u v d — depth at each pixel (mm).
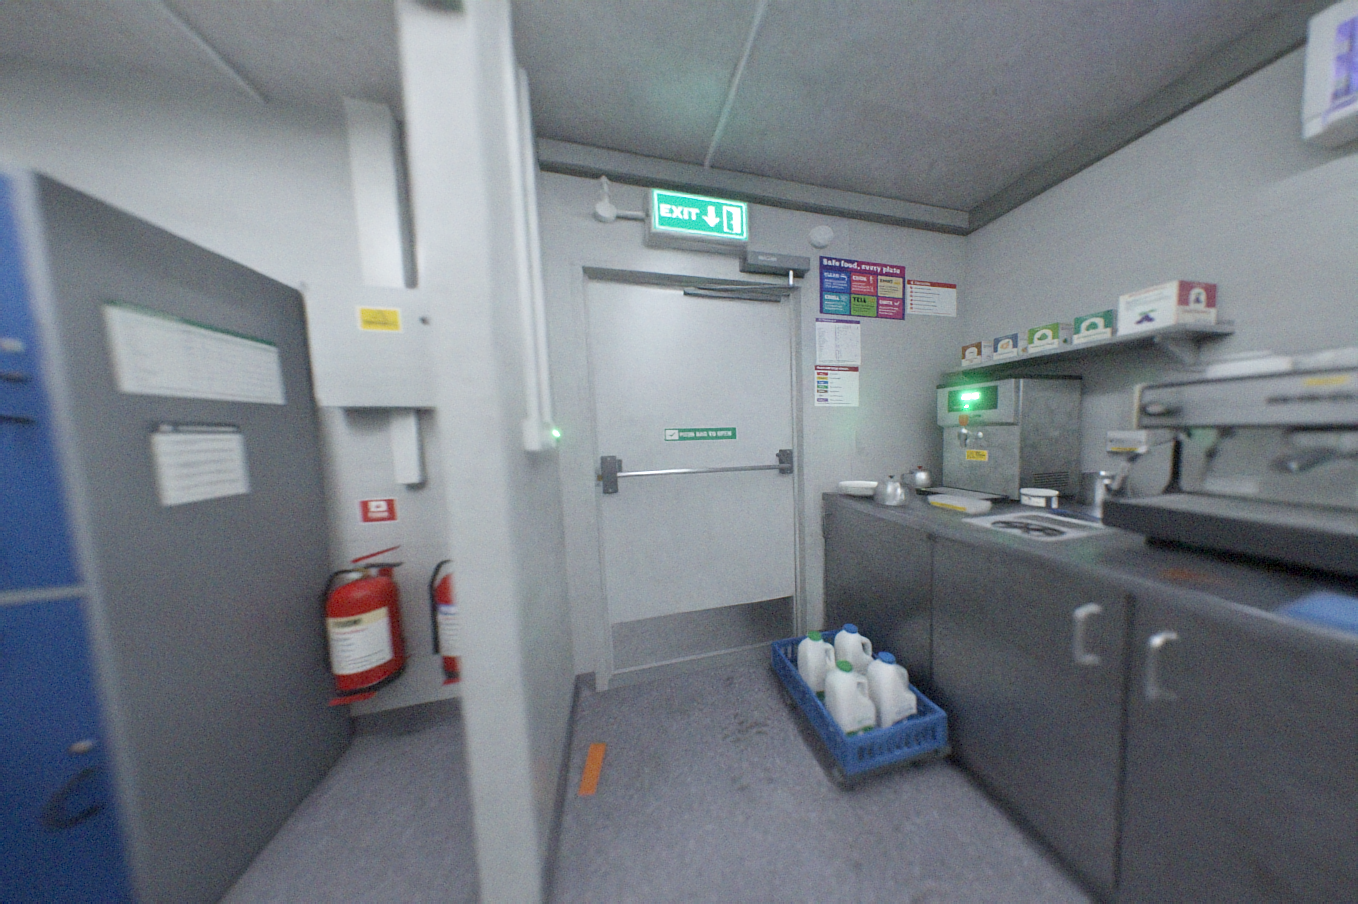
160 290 646
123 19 738
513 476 615
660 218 1108
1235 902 477
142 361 613
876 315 1414
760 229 1272
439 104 503
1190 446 742
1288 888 437
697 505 1340
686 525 1333
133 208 862
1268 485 656
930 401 1512
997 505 1071
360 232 937
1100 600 594
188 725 651
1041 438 1097
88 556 545
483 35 588
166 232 660
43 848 552
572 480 1160
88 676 553
